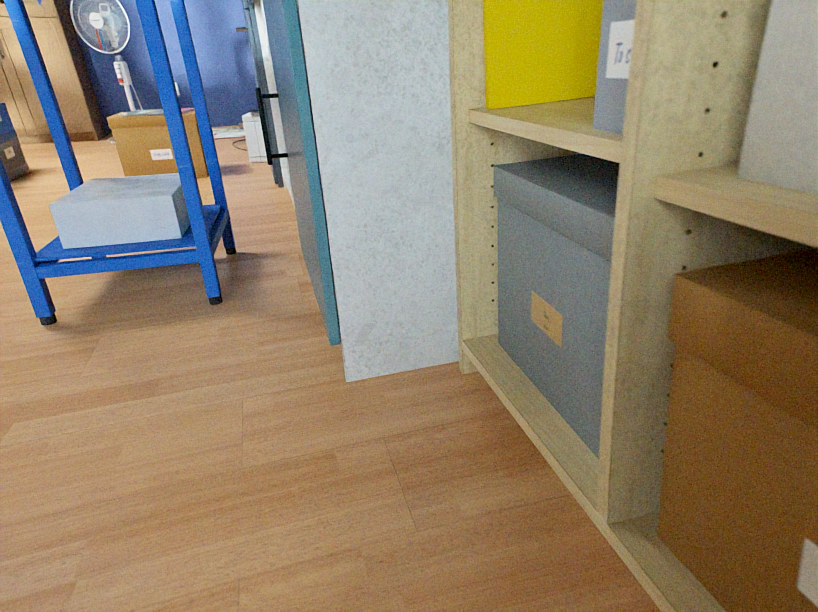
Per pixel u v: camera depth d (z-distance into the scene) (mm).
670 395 543
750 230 533
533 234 792
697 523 542
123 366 1162
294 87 863
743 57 472
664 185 481
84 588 687
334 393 1014
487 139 902
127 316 1388
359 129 896
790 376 415
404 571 666
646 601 620
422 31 871
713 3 451
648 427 588
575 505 742
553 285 756
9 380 1144
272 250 1789
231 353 1180
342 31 845
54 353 1236
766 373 433
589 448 730
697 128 484
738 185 439
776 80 419
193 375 1108
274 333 1251
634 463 601
